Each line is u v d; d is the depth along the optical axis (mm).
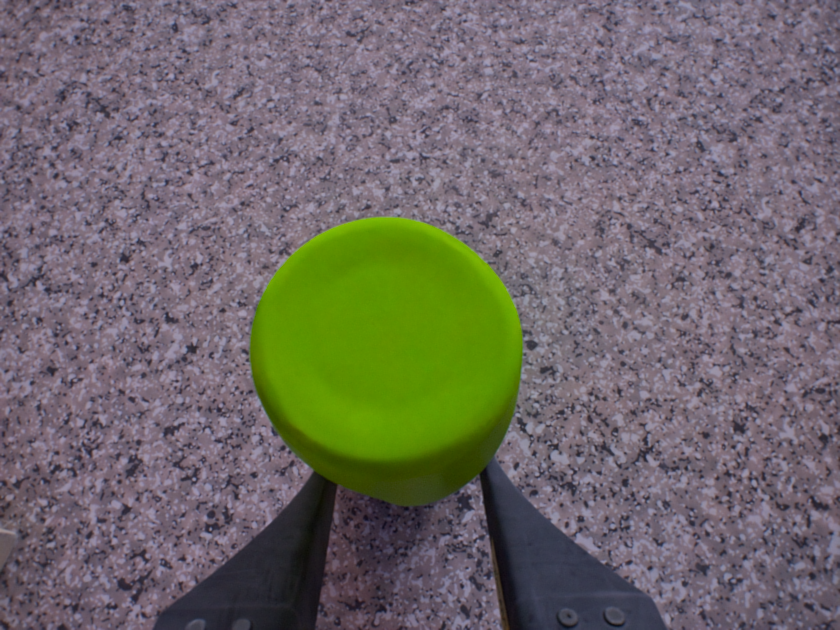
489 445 131
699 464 245
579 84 308
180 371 262
